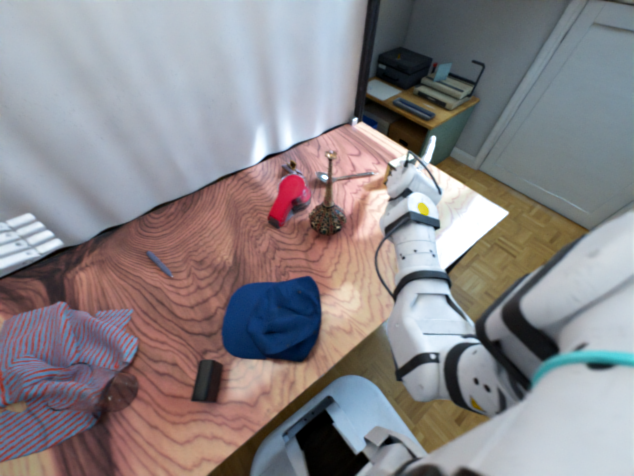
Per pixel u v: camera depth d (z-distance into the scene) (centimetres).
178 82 65.5
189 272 69.8
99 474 46.0
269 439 82.0
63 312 60.6
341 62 91.8
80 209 71.0
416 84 196.9
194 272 69.8
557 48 144.8
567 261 16.8
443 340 36.9
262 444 81.7
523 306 16.9
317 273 69.3
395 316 44.2
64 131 57.6
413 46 203.6
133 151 69.5
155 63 60.0
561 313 14.6
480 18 163.0
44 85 51.5
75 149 60.9
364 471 36.2
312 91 91.3
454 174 211.9
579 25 133.7
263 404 52.0
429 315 41.4
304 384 54.0
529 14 145.4
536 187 187.7
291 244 75.0
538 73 154.5
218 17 61.2
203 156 82.8
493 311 23.8
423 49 199.0
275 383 54.1
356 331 60.3
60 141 58.2
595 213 168.8
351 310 63.2
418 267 44.4
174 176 80.7
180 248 74.5
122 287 67.4
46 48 49.0
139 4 52.4
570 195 174.9
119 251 74.0
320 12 75.1
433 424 114.3
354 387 90.2
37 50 48.5
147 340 59.5
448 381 30.8
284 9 69.6
